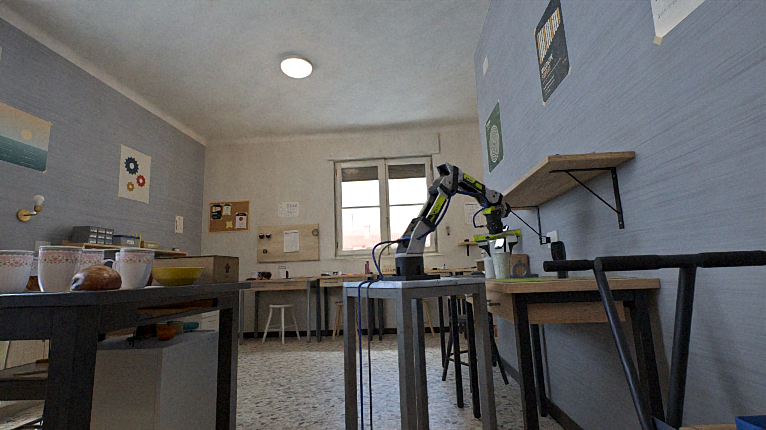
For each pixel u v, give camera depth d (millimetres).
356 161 5032
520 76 2107
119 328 917
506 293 1158
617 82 1183
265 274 4407
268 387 2535
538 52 1823
